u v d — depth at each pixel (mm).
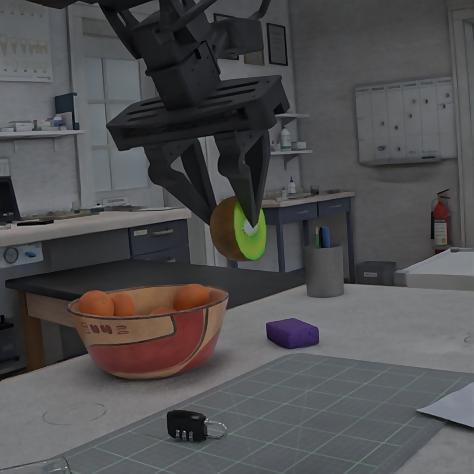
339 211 5381
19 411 806
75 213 3029
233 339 1094
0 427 754
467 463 581
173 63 489
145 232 3131
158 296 1059
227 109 476
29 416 787
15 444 701
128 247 3079
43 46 3781
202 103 502
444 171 5023
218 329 928
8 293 3481
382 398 761
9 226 2711
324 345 1018
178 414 674
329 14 5453
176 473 607
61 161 3921
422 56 5003
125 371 880
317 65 5594
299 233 5846
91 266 2837
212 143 4955
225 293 953
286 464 610
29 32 3703
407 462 598
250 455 636
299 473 589
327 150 5646
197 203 561
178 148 550
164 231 3176
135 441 688
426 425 670
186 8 479
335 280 1372
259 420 725
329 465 600
